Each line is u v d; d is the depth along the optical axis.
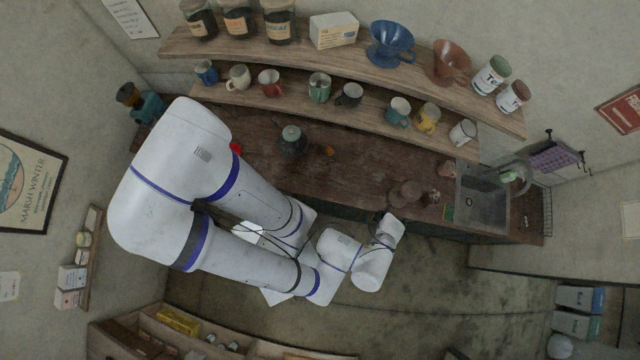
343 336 1.643
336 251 0.659
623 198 0.488
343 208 1.303
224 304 1.683
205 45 0.530
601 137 0.475
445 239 1.755
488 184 1.111
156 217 0.274
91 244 0.773
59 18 0.398
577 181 0.805
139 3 0.502
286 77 0.804
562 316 1.446
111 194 0.987
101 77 0.726
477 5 0.356
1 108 0.304
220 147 0.344
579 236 0.729
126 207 0.249
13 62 0.297
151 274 1.461
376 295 1.743
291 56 0.516
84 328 0.738
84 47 0.569
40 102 0.455
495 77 0.429
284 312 1.690
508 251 1.320
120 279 1.096
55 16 0.379
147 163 0.265
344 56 0.521
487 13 0.362
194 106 0.292
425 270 1.800
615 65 0.242
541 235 0.936
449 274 1.788
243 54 0.517
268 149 1.088
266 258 0.466
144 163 0.265
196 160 0.307
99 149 0.843
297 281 0.520
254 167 1.063
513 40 0.391
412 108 0.787
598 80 0.315
